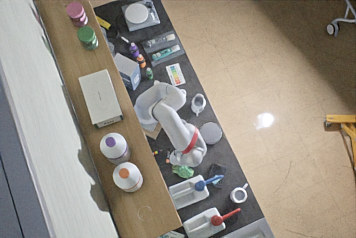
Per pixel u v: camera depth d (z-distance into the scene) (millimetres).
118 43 1960
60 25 1494
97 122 1306
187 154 1397
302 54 3005
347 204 2642
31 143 667
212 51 2978
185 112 1856
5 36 798
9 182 483
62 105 1185
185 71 1926
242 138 2761
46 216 479
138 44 1963
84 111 1385
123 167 1136
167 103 1383
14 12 1012
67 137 1045
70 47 1466
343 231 2582
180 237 1626
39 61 1091
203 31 3032
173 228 1268
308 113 2847
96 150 1341
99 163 1327
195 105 1775
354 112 2866
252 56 2980
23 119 678
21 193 480
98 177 1335
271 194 2641
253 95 2874
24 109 712
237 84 2897
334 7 3161
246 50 2994
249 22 3078
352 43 3058
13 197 478
